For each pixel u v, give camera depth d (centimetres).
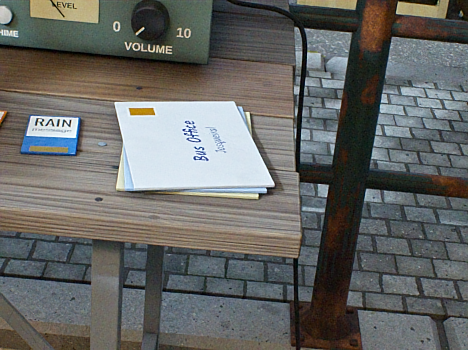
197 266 183.2
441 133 247.4
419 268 189.6
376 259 191.1
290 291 178.6
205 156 80.4
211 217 73.5
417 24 141.7
